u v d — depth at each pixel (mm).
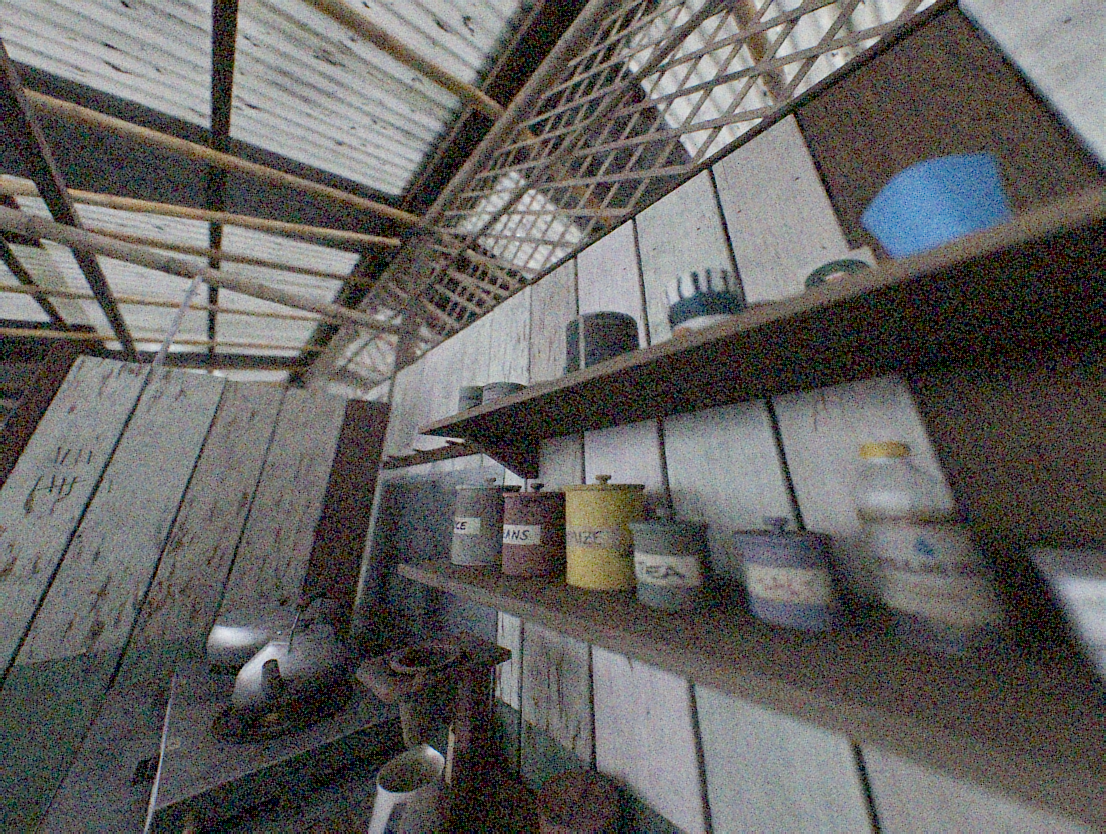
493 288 1325
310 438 1452
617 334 467
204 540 1172
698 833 421
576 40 1299
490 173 1674
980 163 241
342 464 1501
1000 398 340
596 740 540
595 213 978
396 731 693
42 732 892
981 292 237
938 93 440
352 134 1721
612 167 1891
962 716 180
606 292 790
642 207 778
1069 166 347
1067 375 316
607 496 467
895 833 318
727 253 597
